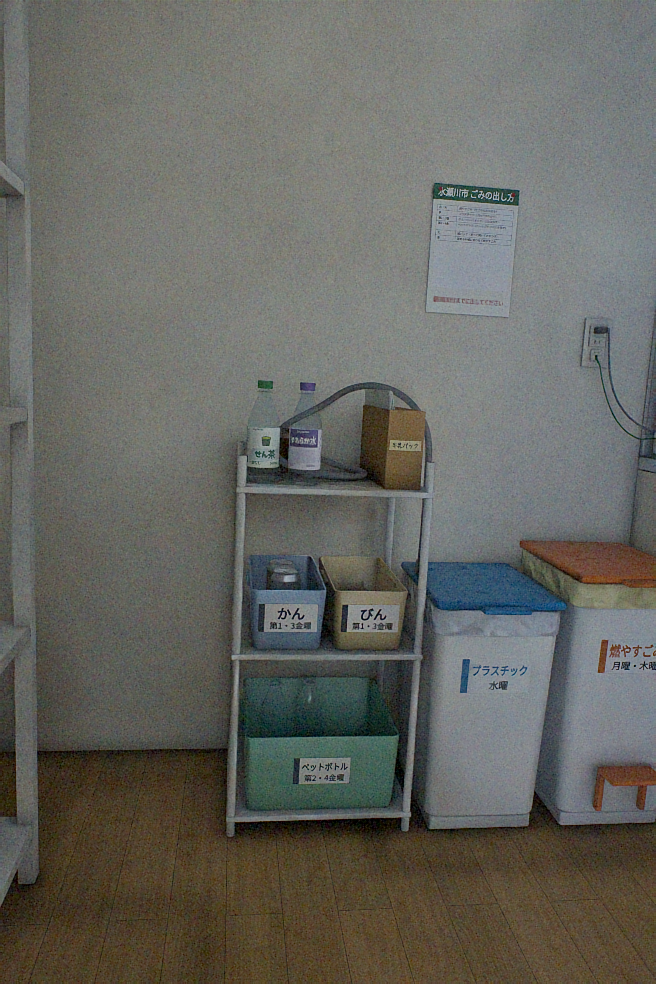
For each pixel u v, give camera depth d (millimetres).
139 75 1699
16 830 1389
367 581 1895
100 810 1679
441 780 1637
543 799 1796
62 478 1823
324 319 1841
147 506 1860
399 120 1787
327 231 1807
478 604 1563
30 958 1247
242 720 1695
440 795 1644
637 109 1854
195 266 1782
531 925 1384
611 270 1912
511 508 1983
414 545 1965
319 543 1932
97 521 1851
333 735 1954
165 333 1798
